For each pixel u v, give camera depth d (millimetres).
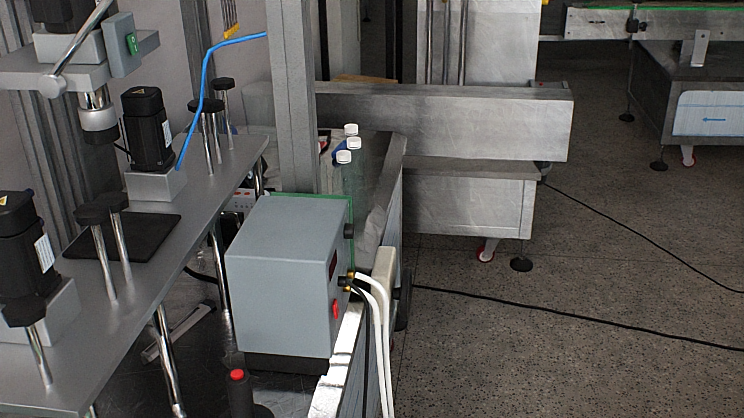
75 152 1181
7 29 999
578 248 2806
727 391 2082
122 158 1859
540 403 2060
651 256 2743
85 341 887
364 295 1138
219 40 2521
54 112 1143
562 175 3388
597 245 2823
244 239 1092
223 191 1248
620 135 3807
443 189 2572
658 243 2827
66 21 885
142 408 1089
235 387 951
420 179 2563
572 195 3205
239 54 2745
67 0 882
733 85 3195
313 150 1270
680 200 3143
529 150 2477
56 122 1152
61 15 874
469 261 2740
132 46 944
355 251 1482
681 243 2823
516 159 2502
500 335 2340
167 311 1309
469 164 2511
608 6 3174
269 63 3156
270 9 1134
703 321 2379
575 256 2755
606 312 2436
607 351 2256
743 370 2161
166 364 1056
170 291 1366
